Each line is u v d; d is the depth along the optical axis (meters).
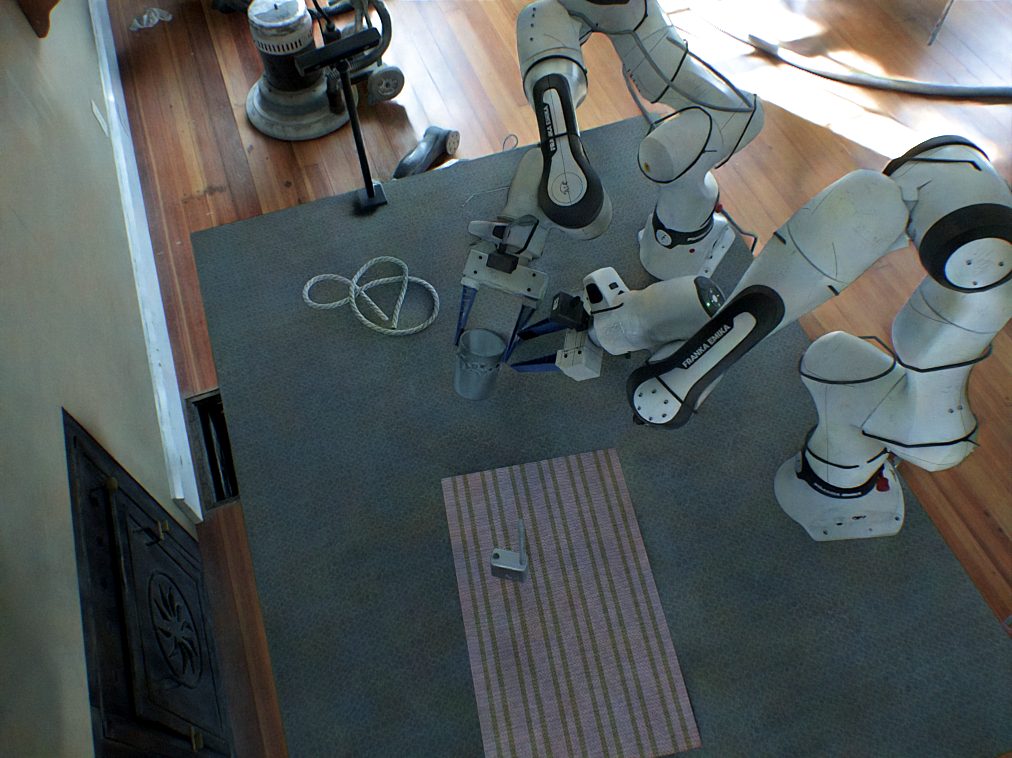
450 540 1.410
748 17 3.521
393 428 1.529
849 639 1.309
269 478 1.479
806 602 1.342
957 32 3.442
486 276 1.360
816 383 1.174
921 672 1.281
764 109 3.206
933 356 1.027
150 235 2.907
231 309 1.685
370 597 1.359
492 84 3.314
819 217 0.937
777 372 1.581
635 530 1.410
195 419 2.514
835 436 1.217
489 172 1.885
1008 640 1.304
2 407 1.348
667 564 1.381
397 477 1.475
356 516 1.437
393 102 3.266
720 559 1.384
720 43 3.429
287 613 1.347
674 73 1.402
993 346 2.594
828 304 2.693
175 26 3.556
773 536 1.404
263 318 1.672
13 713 1.082
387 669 1.297
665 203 1.559
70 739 1.210
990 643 1.302
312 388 1.580
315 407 1.557
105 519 1.647
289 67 2.994
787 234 0.973
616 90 3.282
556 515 1.427
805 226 0.951
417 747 1.235
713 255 1.728
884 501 1.353
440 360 1.609
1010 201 0.865
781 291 0.973
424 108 3.243
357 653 1.311
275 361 1.615
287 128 3.119
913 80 3.283
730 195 2.963
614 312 1.158
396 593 1.362
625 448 1.499
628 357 1.207
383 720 1.256
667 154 1.384
